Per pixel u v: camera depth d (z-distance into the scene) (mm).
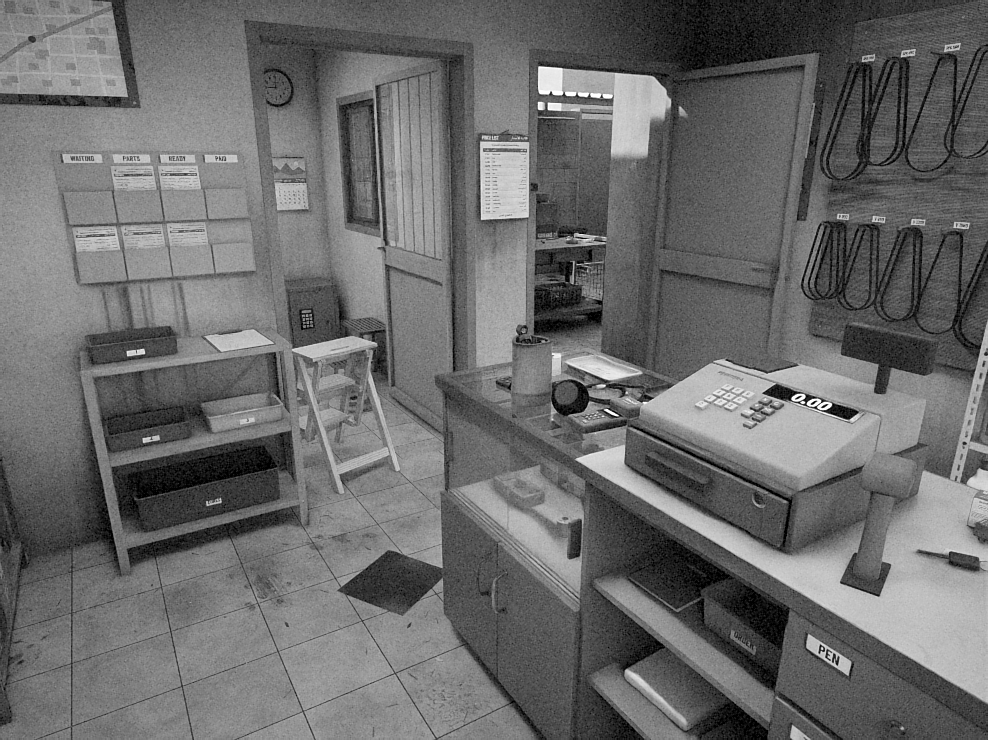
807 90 3141
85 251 2566
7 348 2531
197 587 2574
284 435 3164
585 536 1521
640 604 1475
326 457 3299
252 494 2879
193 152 2676
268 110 5291
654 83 3973
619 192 4667
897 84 2977
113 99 2490
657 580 1540
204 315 2869
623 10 3564
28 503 2708
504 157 3388
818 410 1229
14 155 2388
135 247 2651
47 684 2098
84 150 2491
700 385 1412
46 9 2321
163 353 2574
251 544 2862
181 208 2685
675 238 4016
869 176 3148
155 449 2606
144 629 2344
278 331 3051
